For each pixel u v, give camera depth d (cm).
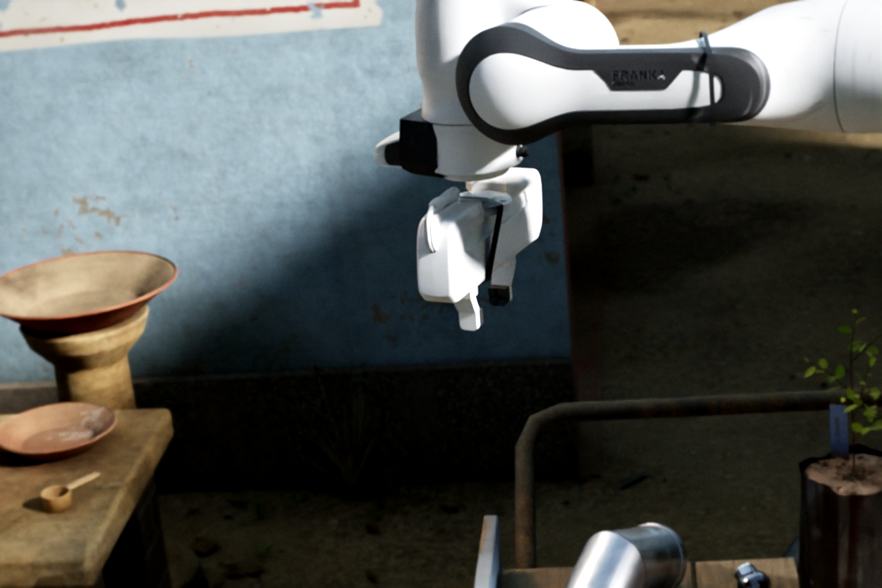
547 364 418.9
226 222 415.3
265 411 428.6
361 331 421.7
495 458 427.9
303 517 421.9
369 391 424.7
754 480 420.7
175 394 429.1
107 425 326.6
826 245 572.2
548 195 407.0
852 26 144.2
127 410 341.1
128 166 412.7
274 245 416.3
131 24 401.2
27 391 432.0
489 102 150.0
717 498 413.3
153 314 424.5
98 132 410.5
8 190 416.9
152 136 409.8
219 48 401.7
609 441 448.0
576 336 515.0
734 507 408.0
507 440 426.1
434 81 161.6
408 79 400.7
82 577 286.7
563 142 650.7
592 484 426.2
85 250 420.4
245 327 423.7
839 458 204.4
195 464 434.8
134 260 381.2
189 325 424.7
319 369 424.8
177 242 417.9
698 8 944.8
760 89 144.7
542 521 411.0
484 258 166.5
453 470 429.8
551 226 409.4
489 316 417.9
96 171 413.7
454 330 419.7
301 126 406.2
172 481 436.8
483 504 420.5
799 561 204.6
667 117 147.2
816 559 200.8
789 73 145.2
